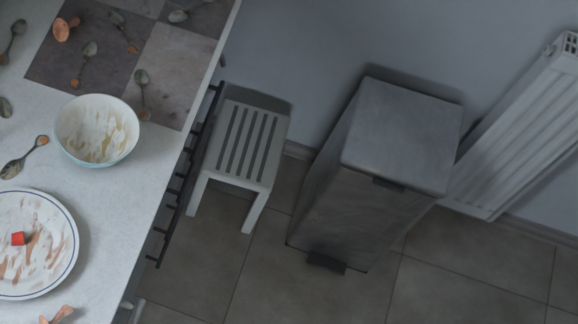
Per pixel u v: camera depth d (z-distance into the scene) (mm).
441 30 1669
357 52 1814
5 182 1126
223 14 1271
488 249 2135
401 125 1739
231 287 2063
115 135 1142
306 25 1801
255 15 1833
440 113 1756
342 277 2085
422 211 1748
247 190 2190
